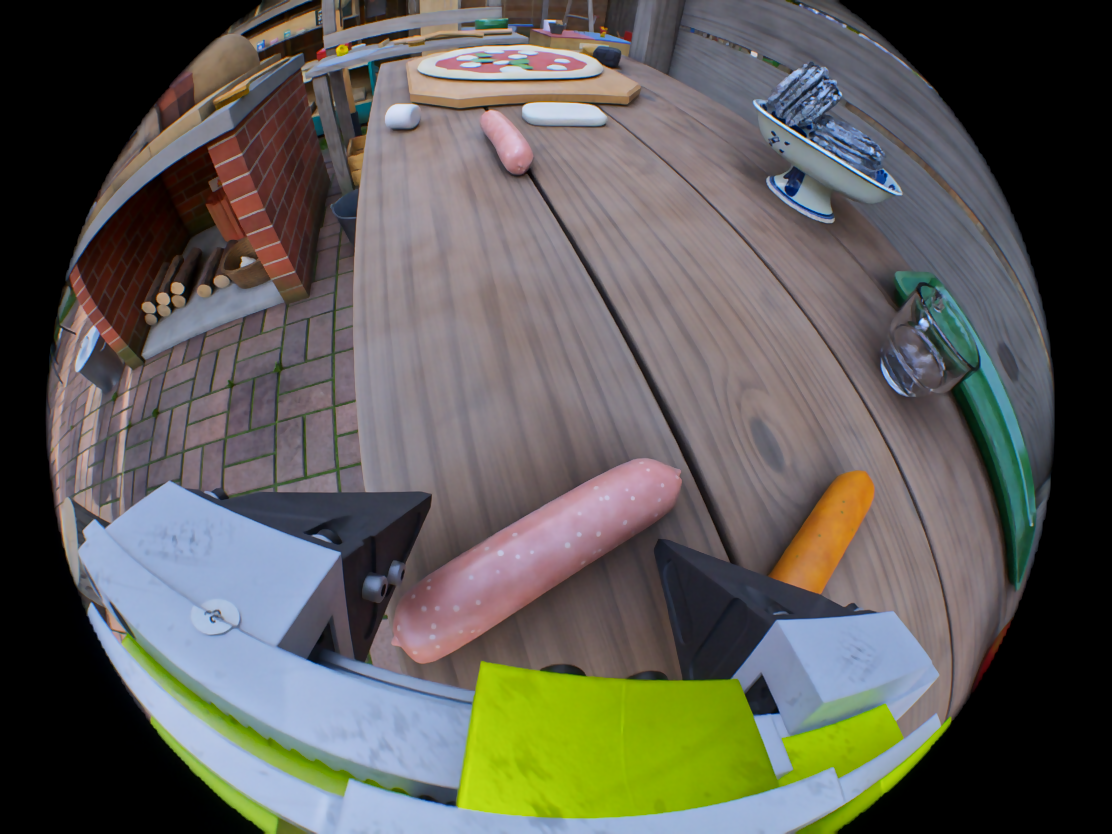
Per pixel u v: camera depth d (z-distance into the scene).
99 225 0.457
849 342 0.195
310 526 0.061
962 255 0.235
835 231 0.269
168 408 1.033
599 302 0.186
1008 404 0.179
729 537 0.136
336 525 0.069
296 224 1.224
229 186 0.790
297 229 1.234
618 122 0.329
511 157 0.227
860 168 0.221
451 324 0.172
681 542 0.133
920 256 0.299
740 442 0.155
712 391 0.166
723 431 0.156
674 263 0.208
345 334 1.240
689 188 0.260
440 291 0.182
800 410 0.166
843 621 0.057
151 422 0.992
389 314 0.173
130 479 0.871
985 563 0.126
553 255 0.201
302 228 1.294
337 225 1.557
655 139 0.309
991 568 0.123
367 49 1.013
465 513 0.132
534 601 0.120
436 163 0.251
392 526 0.079
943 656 0.101
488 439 0.146
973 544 0.133
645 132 0.316
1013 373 0.196
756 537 0.135
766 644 0.057
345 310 1.296
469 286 0.185
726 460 0.150
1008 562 0.119
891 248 0.283
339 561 0.051
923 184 0.249
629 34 4.327
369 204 0.220
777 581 0.087
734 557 0.133
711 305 0.194
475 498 0.135
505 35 1.067
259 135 0.823
